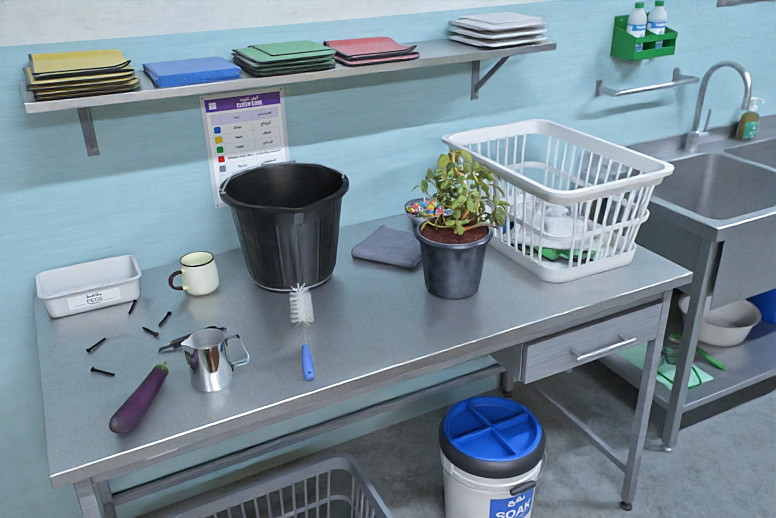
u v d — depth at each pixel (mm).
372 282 1856
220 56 1827
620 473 2420
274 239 1705
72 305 1718
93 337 1640
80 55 1630
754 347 2743
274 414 1414
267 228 1689
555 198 1685
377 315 1703
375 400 2573
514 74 2276
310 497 2343
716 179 2732
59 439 1324
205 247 2021
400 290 1814
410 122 2168
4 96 1642
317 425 2491
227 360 1444
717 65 2539
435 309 1724
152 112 1805
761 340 2786
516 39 1973
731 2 2560
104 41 1691
